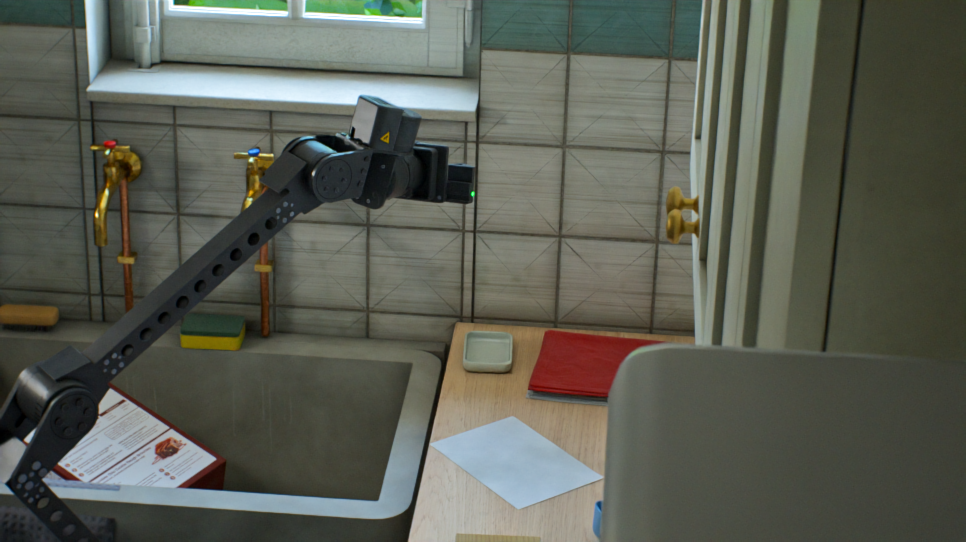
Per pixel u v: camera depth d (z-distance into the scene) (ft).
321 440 10.556
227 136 10.158
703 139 6.507
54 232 10.467
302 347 10.435
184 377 10.470
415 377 10.164
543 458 9.192
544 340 10.184
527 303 10.400
